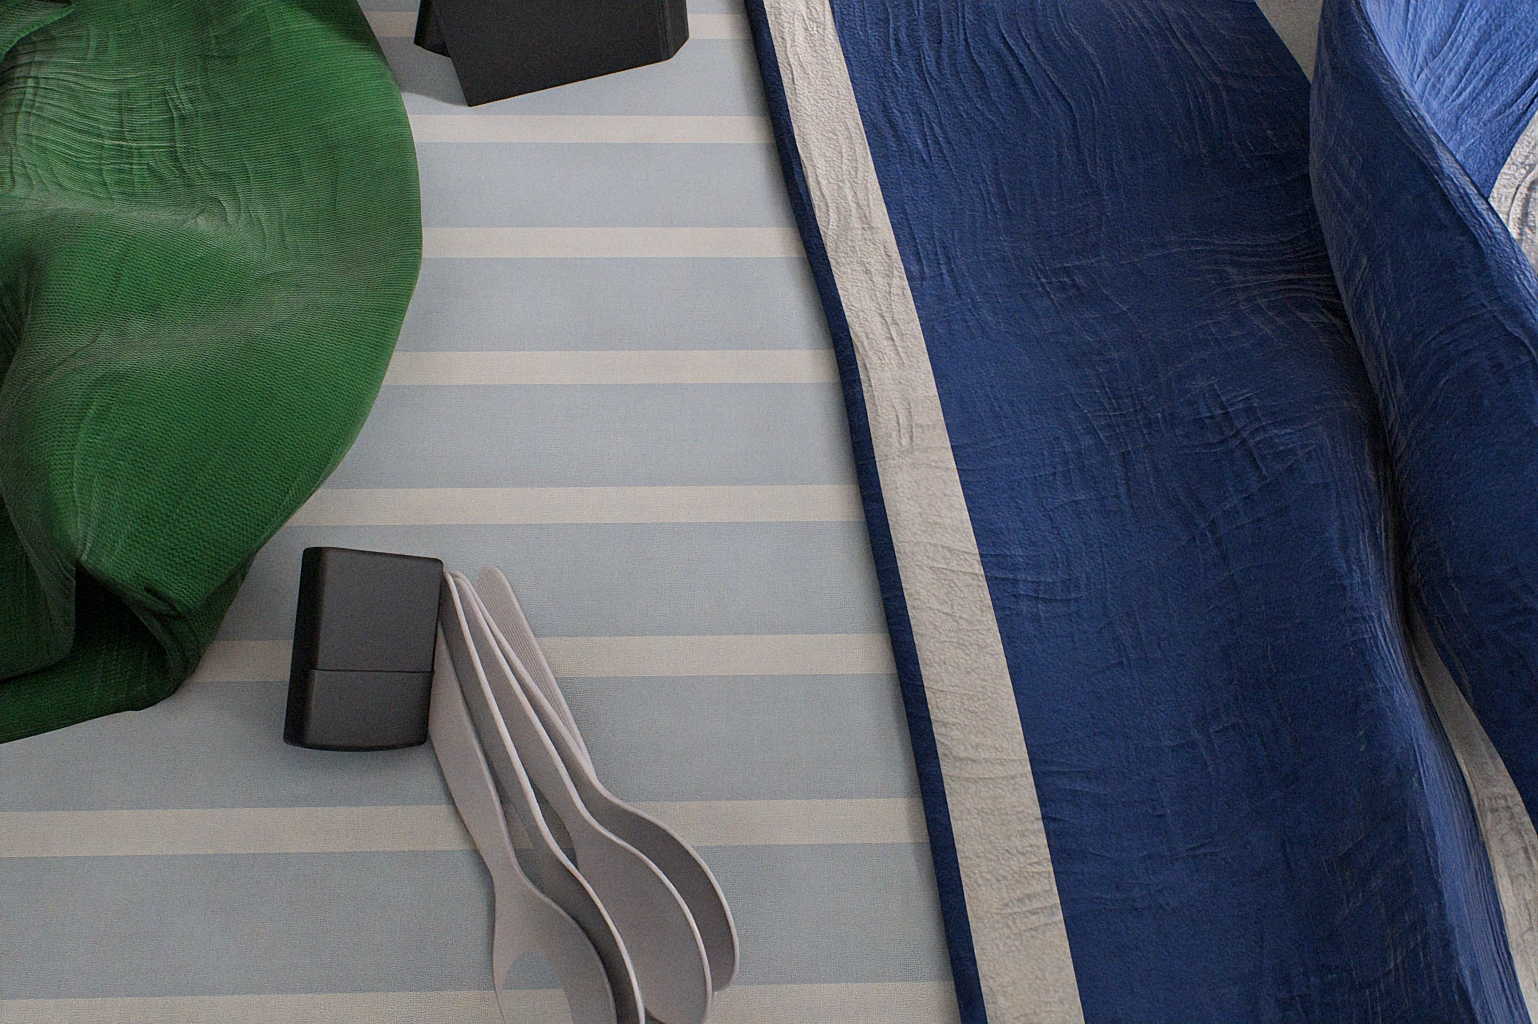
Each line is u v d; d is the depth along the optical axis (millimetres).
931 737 335
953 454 367
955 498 362
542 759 322
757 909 321
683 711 341
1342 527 325
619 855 311
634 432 374
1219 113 416
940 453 367
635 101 424
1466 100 376
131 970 312
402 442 371
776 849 327
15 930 316
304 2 397
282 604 350
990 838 324
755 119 422
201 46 401
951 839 324
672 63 431
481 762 326
